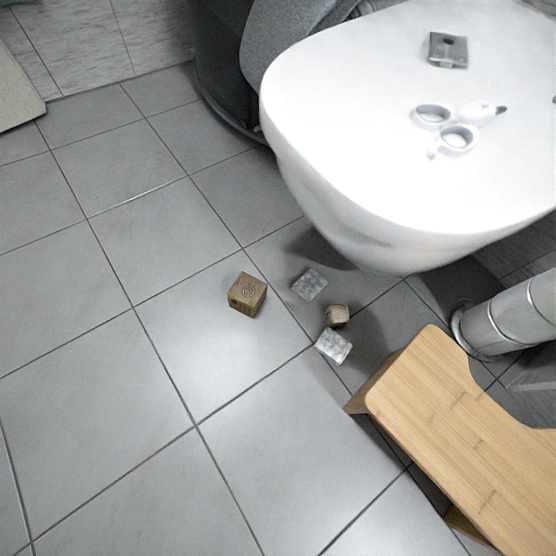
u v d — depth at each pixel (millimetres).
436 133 321
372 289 745
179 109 1003
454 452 429
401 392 462
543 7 492
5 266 714
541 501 411
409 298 740
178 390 615
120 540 507
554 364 617
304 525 529
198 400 609
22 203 797
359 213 282
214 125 978
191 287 719
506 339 594
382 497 554
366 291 742
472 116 310
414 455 425
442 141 302
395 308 726
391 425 440
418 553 522
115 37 945
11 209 786
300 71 360
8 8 786
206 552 506
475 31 421
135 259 743
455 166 301
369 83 355
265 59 622
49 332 651
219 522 524
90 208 803
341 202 289
